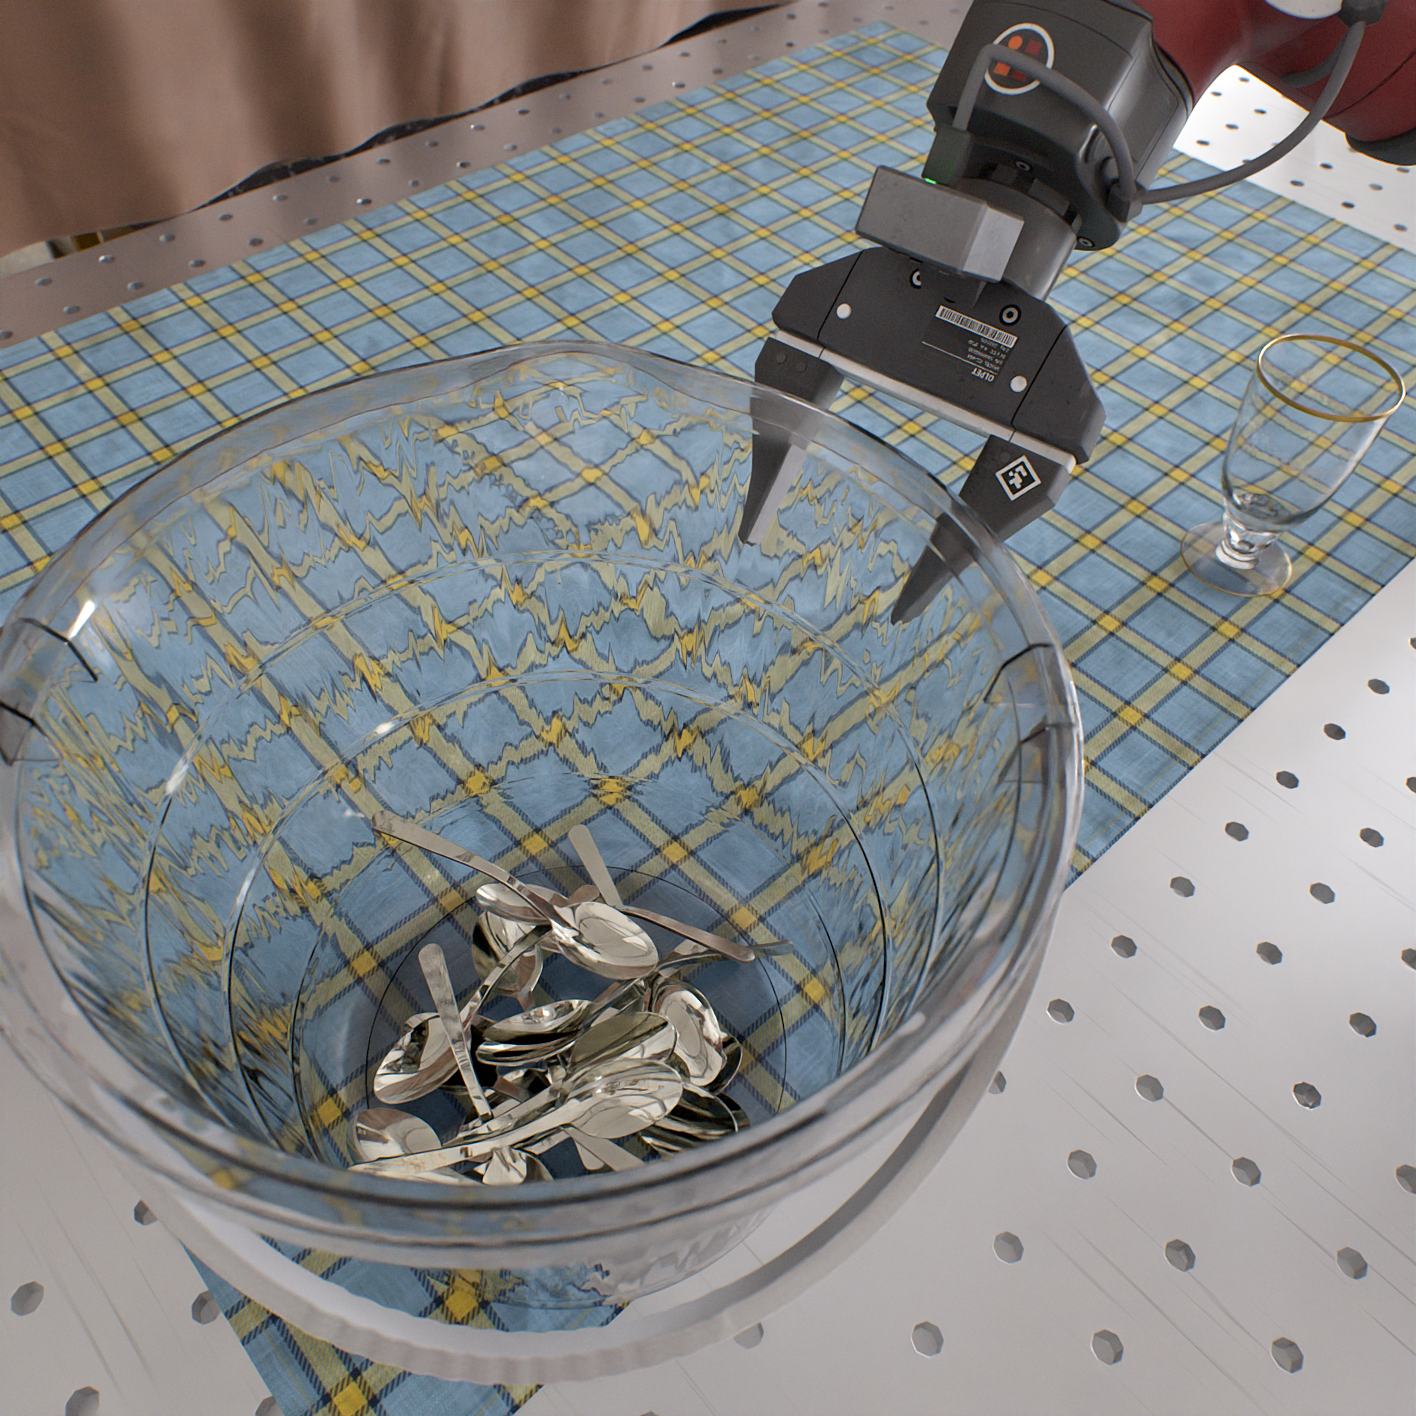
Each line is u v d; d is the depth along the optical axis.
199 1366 0.460
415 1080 0.512
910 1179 0.350
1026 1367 0.468
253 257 0.953
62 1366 0.458
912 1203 0.506
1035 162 0.419
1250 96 1.195
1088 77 0.391
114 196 0.960
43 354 0.864
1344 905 0.605
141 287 0.932
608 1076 0.491
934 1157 0.350
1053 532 0.774
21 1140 0.512
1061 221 0.438
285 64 0.997
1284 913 0.601
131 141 0.935
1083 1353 0.471
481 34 1.097
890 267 0.461
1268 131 1.147
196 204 0.998
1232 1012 0.566
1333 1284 0.490
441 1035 0.528
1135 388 0.876
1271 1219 0.506
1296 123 1.160
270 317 0.901
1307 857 0.622
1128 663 0.704
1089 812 0.635
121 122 0.922
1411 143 0.460
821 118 1.135
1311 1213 0.508
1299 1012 0.567
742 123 1.124
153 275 0.935
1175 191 0.417
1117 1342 0.477
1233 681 0.697
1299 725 0.679
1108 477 0.811
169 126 0.946
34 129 0.901
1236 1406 0.461
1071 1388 0.464
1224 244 1.010
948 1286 0.486
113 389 0.840
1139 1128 0.529
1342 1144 0.527
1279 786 0.651
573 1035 0.509
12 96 0.880
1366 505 0.800
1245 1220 0.505
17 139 0.901
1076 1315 0.480
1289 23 0.416
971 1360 0.469
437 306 0.917
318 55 1.002
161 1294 0.475
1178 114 0.429
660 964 0.517
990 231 0.391
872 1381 0.463
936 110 0.418
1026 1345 0.473
